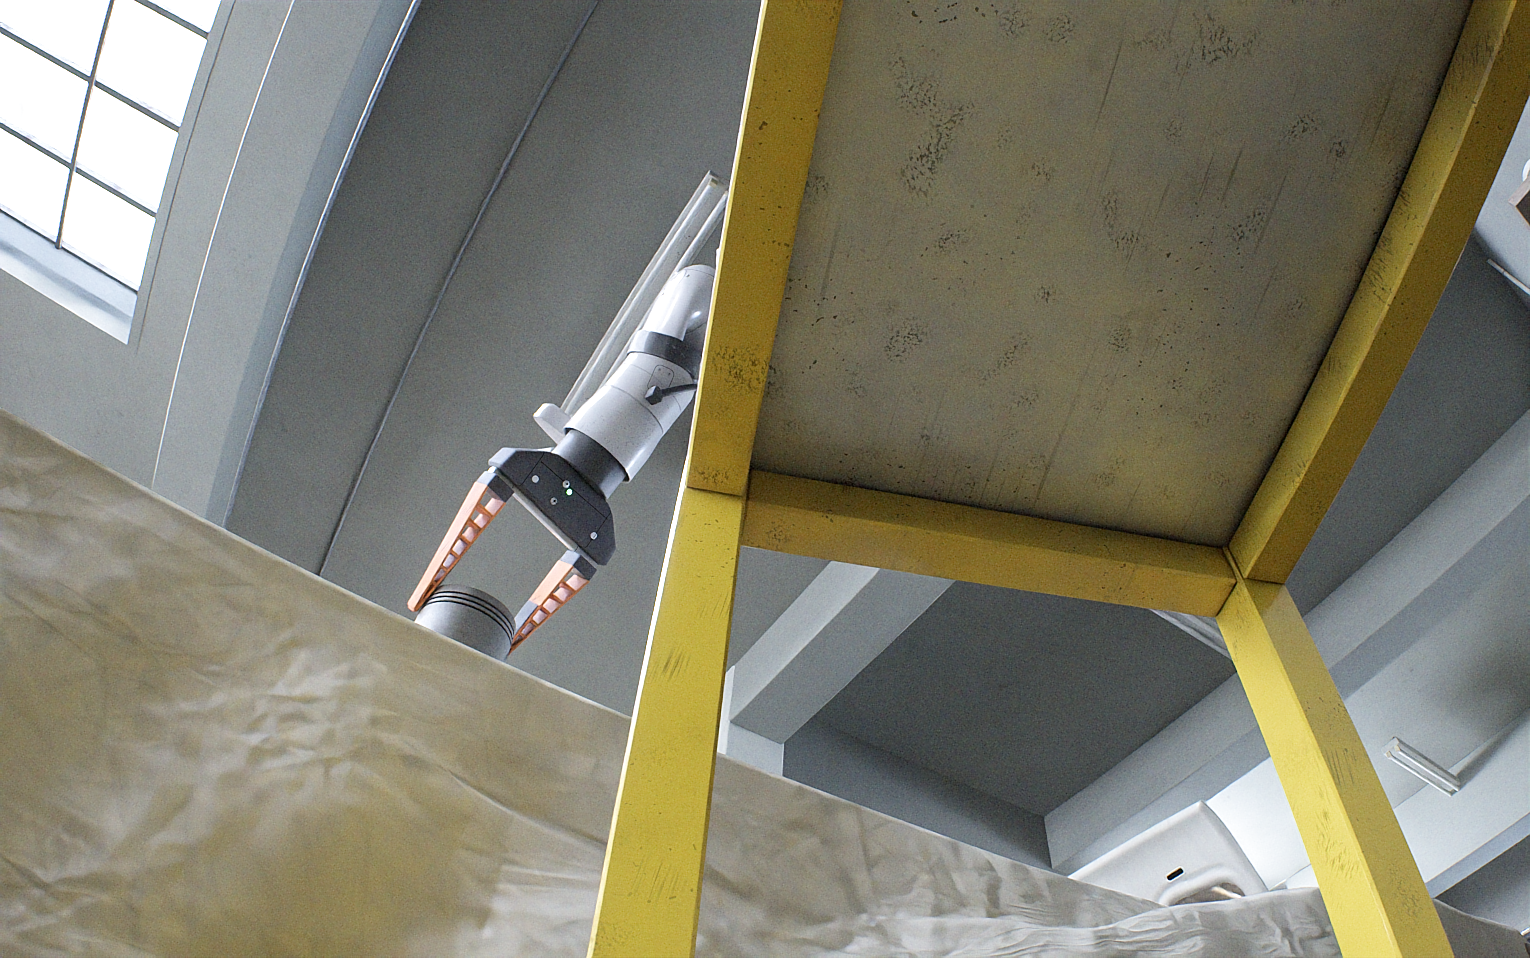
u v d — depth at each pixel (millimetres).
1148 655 4579
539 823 457
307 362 3773
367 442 4000
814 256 406
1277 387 432
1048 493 473
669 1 2934
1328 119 355
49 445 446
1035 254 401
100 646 379
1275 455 455
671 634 365
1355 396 399
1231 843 2020
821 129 374
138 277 3963
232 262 3099
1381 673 4654
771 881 501
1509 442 3679
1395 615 3893
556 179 3307
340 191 3333
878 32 350
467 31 2992
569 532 797
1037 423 450
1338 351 407
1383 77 342
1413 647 4537
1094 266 403
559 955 371
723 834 513
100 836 310
